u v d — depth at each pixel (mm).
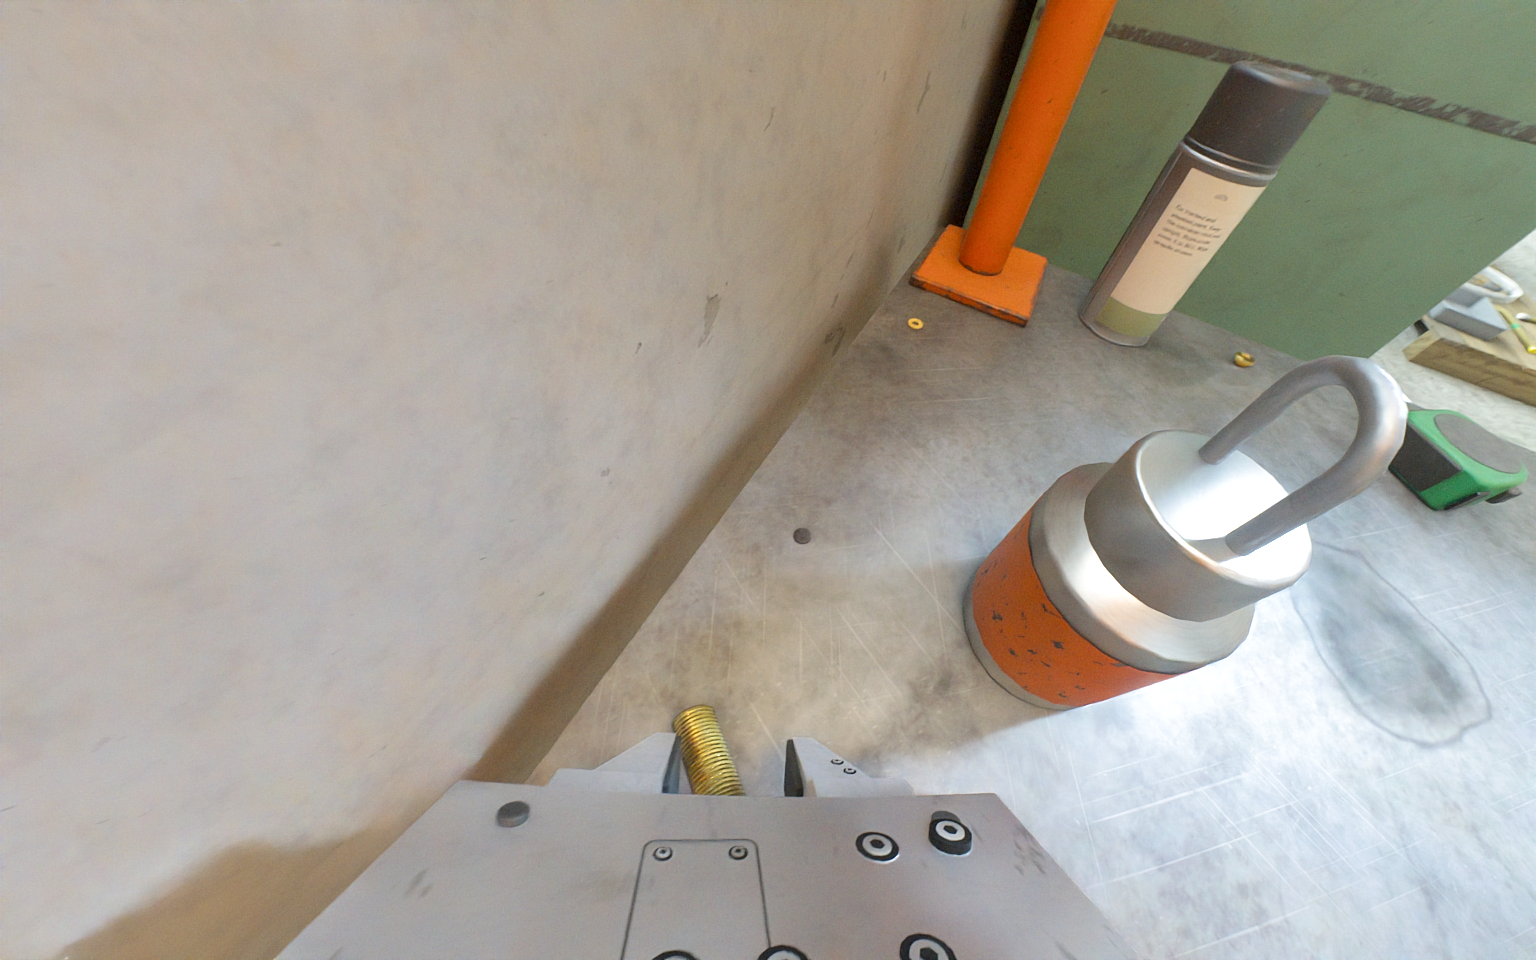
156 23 59
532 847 77
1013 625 195
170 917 112
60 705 79
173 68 62
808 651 229
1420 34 346
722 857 79
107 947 101
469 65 98
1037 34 297
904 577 255
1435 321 1793
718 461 342
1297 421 352
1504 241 396
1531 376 1648
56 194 58
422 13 86
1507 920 166
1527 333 1809
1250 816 189
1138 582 147
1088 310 403
